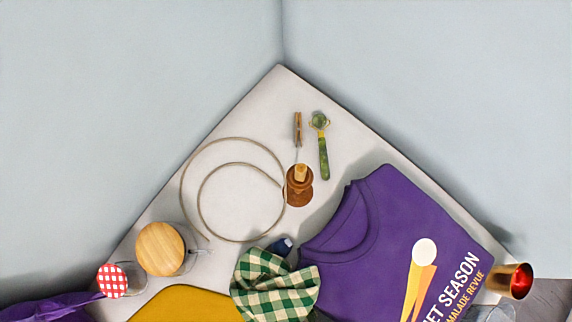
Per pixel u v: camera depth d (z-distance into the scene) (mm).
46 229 319
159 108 415
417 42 352
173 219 566
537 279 1223
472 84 333
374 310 465
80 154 318
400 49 388
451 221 495
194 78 440
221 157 597
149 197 560
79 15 197
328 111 620
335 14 421
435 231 497
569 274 393
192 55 397
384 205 515
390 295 471
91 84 270
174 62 374
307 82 684
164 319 510
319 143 584
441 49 329
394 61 419
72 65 229
